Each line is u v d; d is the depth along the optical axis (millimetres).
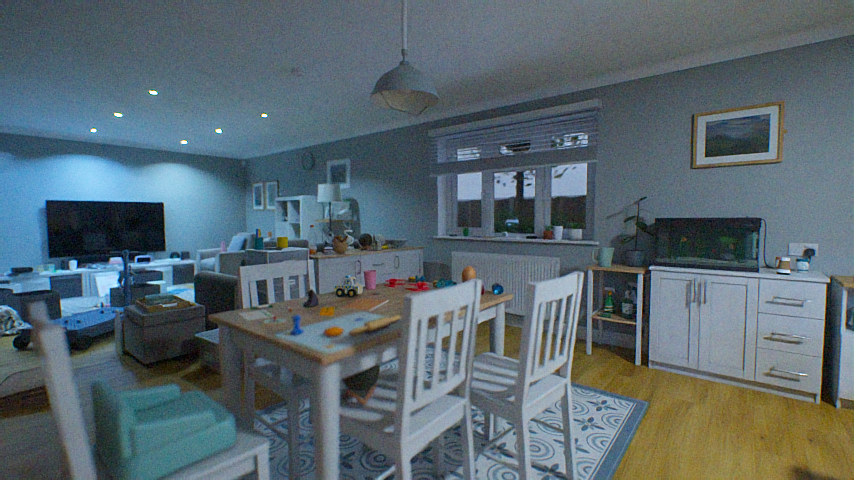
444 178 4755
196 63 3122
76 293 5511
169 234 6732
